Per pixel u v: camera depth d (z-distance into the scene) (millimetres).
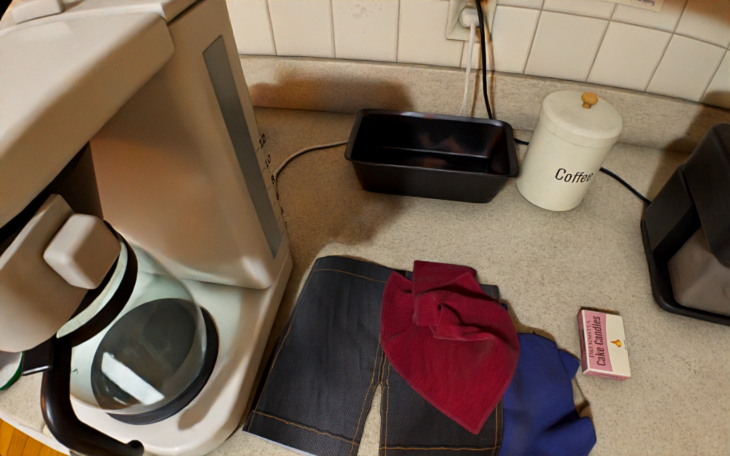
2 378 371
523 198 561
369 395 377
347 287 450
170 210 315
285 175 593
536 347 391
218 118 254
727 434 337
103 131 252
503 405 337
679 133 614
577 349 410
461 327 391
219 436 328
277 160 617
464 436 333
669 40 510
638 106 593
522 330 426
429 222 531
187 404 329
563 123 448
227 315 390
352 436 354
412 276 470
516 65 594
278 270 417
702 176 388
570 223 530
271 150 633
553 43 555
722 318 409
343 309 435
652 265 464
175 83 215
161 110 231
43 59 146
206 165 266
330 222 530
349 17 576
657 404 367
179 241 352
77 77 138
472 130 588
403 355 401
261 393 378
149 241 362
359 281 459
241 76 278
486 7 528
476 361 369
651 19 494
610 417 362
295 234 516
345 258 473
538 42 559
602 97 594
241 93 282
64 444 194
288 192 569
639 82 574
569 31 536
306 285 458
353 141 543
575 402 373
